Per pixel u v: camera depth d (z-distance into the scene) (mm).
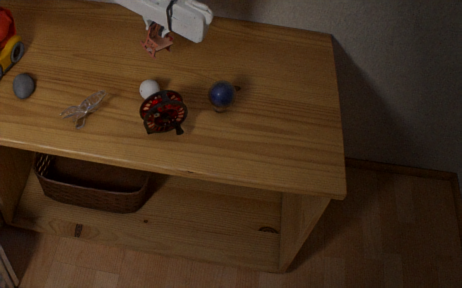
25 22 1248
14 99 1078
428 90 1219
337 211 1423
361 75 1251
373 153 1461
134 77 1105
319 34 1177
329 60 1116
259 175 922
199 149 970
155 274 1337
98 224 1364
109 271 1350
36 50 1177
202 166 943
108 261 1370
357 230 1374
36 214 1392
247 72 1100
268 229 1321
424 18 1065
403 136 1372
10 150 1298
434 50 1121
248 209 1367
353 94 1307
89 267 1360
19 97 1071
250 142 974
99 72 1120
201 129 1002
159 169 956
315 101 1035
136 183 1438
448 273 1240
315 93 1050
